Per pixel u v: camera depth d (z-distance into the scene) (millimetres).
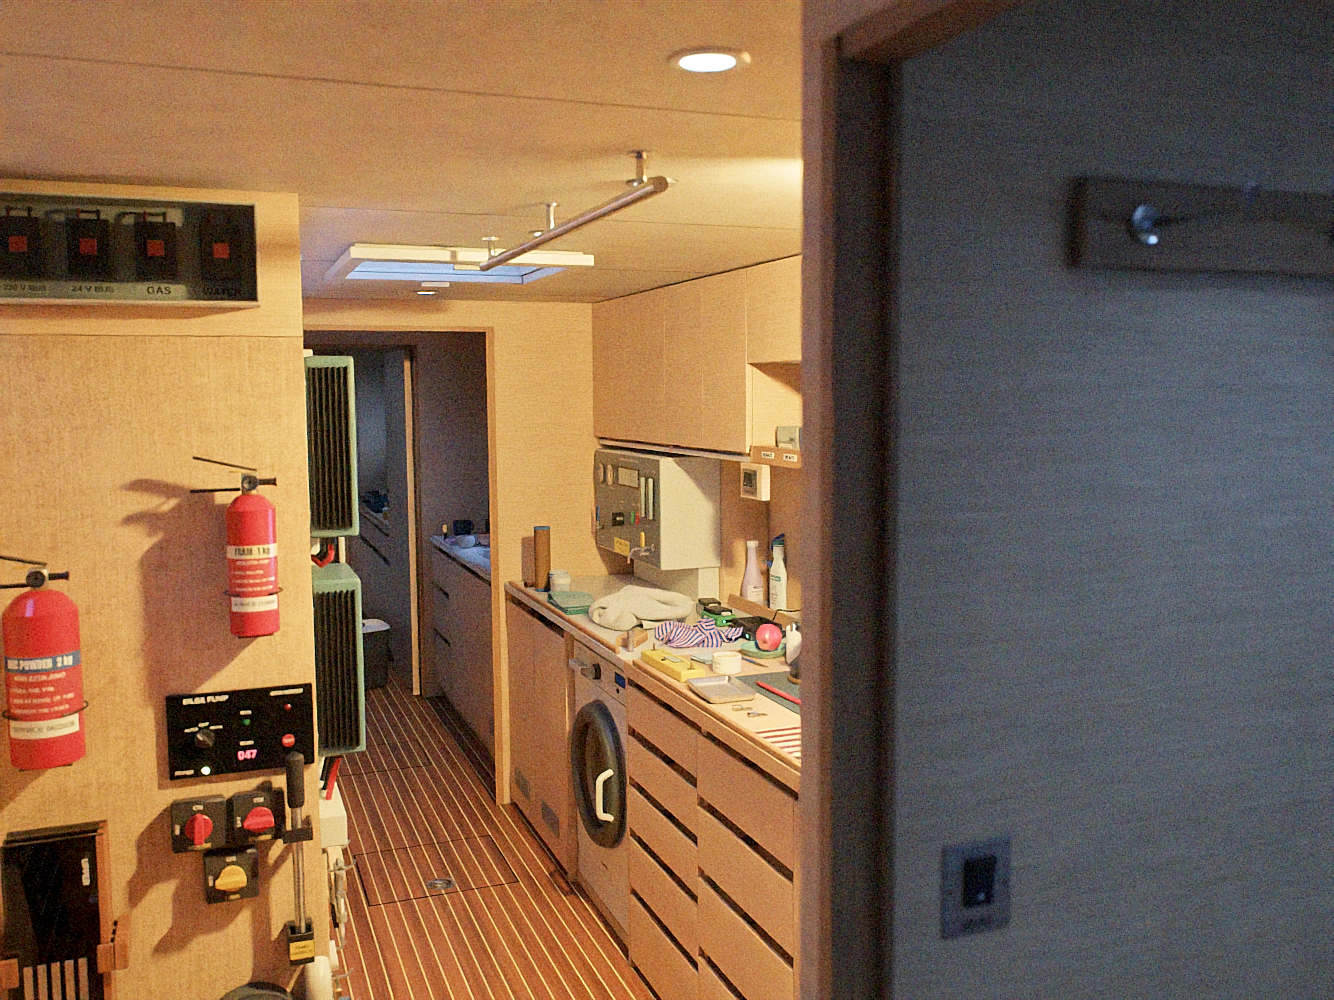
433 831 4369
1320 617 1059
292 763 2044
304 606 2088
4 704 1926
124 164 1761
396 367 6411
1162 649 994
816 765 892
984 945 950
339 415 2163
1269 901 1064
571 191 2033
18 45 1158
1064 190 919
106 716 1984
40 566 1872
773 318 3134
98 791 1988
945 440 897
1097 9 917
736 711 2712
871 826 879
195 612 2022
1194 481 992
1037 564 938
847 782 868
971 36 877
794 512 3927
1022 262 910
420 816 4524
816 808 895
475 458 6279
